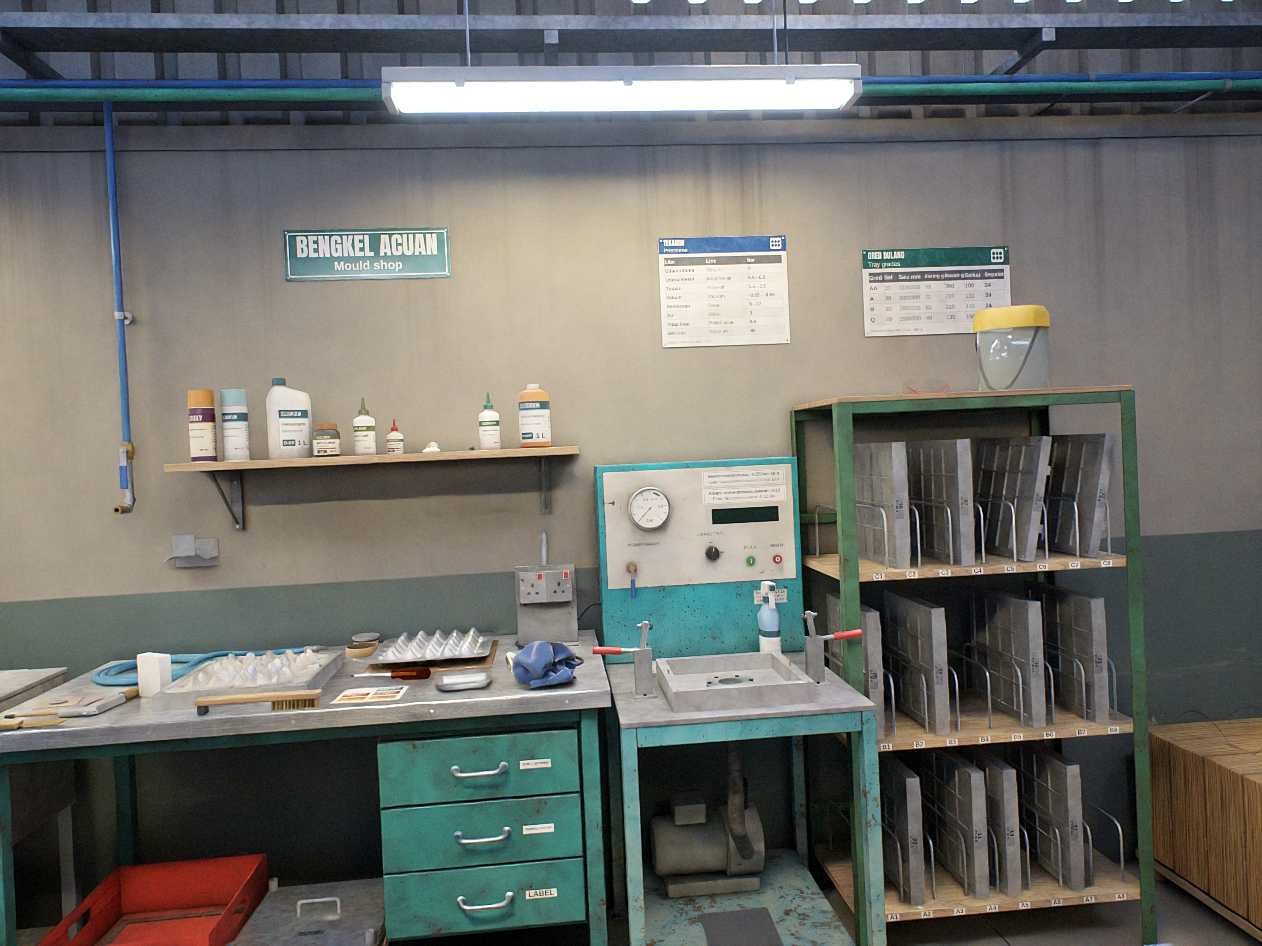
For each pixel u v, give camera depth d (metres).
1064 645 2.576
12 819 2.194
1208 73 2.829
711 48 2.730
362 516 2.653
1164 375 2.885
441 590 2.677
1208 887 2.536
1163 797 2.695
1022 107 3.121
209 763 2.620
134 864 2.526
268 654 2.309
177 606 2.606
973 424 2.827
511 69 2.227
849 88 2.316
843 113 3.032
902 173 2.796
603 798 2.730
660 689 2.297
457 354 2.674
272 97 2.509
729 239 2.744
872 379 2.795
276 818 2.639
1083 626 2.479
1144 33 2.777
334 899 2.258
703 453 2.747
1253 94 3.031
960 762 2.484
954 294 2.813
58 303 2.567
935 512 2.554
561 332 2.702
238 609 2.622
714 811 2.573
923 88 2.680
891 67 3.046
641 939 2.033
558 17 2.562
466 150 2.669
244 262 2.613
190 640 2.611
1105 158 2.858
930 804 2.689
